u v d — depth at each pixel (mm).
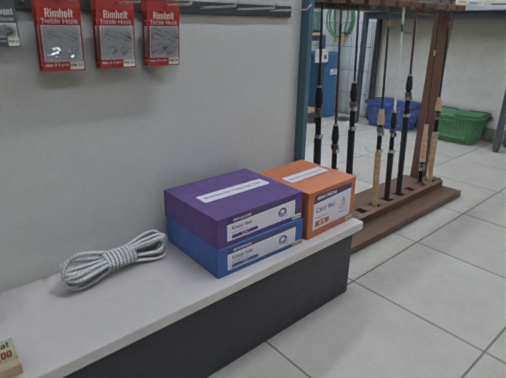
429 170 2016
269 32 1122
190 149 1057
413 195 1866
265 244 962
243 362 1003
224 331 951
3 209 806
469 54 2949
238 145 1159
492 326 1134
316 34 3177
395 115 1684
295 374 970
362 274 1365
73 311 791
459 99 3068
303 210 1045
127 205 982
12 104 768
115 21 802
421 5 1588
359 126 3387
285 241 1006
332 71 3567
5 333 733
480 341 1079
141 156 971
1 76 744
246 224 909
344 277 1246
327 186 1066
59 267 913
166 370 864
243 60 1090
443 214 1810
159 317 778
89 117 867
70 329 745
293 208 1002
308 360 1011
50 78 798
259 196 973
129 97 912
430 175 2021
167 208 1011
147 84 932
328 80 3588
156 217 1045
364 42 3279
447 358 1022
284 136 1272
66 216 892
